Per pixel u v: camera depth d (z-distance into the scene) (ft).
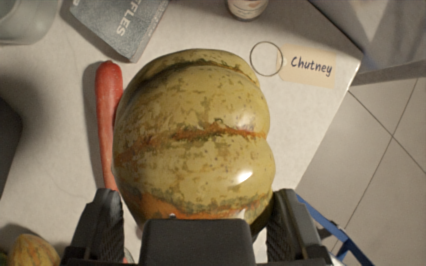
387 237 4.499
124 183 0.544
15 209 1.602
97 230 0.456
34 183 1.588
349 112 4.433
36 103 1.564
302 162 1.524
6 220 1.609
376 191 4.472
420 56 1.082
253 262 0.285
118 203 0.561
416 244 4.484
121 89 1.462
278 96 1.513
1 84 1.569
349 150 4.460
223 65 0.556
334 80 1.495
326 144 4.470
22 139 1.578
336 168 4.481
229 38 1.508
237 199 0.491
